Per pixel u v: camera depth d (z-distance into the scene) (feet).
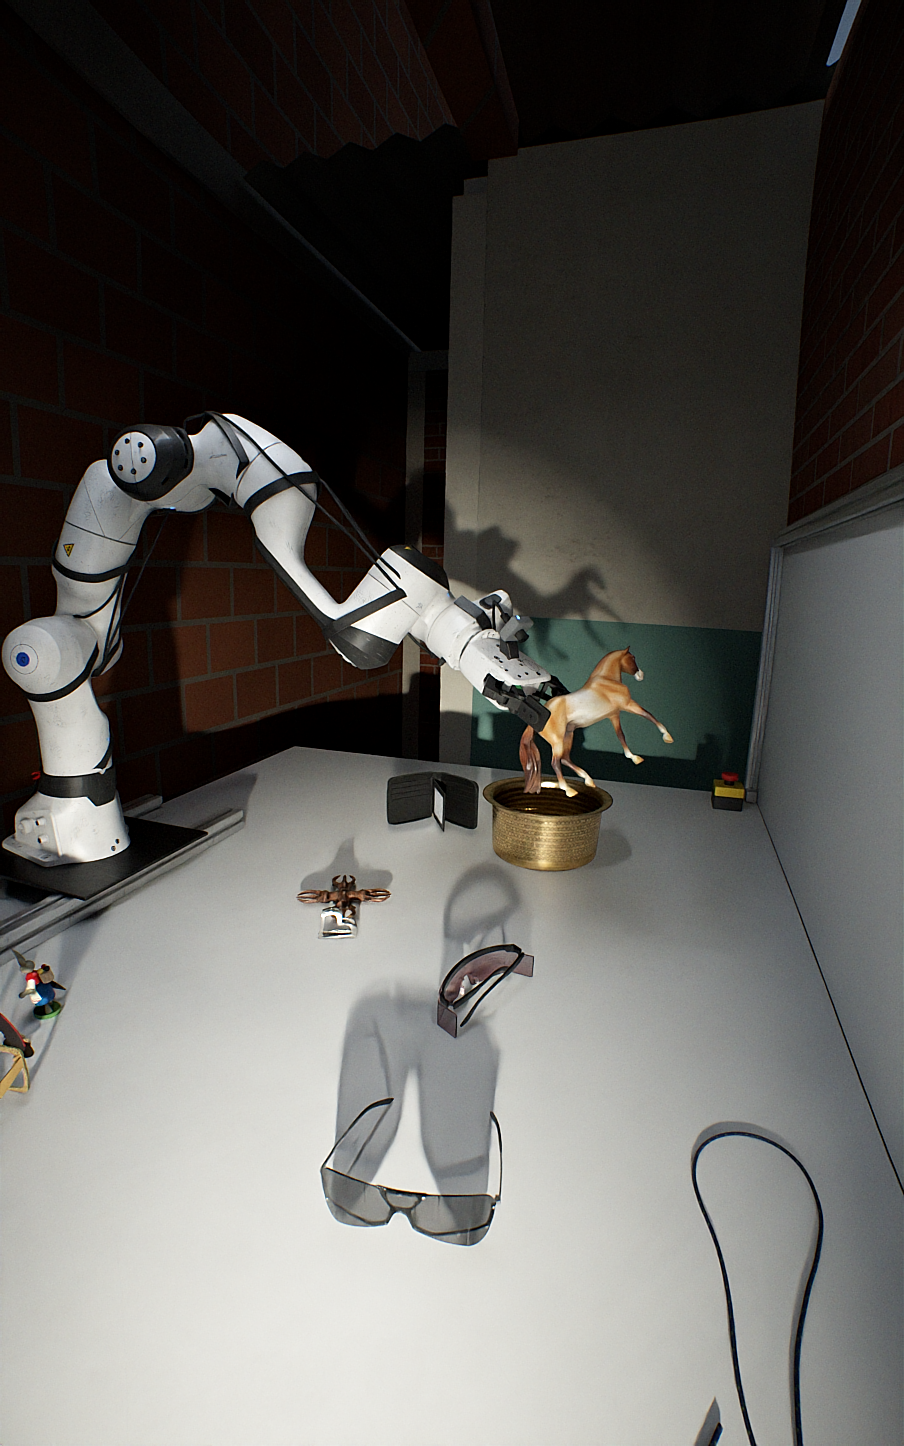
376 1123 1.968
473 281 6.802
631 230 6.233
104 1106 1.950
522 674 2.955
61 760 3.272
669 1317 1.387
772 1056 2.276
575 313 6.577
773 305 6.008
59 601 3.306
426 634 3.188
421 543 13.731
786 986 2.712
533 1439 1.171
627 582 7.029
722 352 6.245
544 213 6.436
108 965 2.722
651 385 6.520
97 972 2.664
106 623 3.357
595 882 3.738
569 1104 2.067
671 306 6.289
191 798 4.918
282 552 2.987
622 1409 1.218
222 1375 1.256
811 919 3.108
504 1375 1.272
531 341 6.772
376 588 2.950
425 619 3.155
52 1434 1.167
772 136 5.698
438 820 4.527
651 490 6.752
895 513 2.376
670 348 6.383
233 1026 2.394
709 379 6.340
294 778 5.512
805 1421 1.209
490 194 6.546
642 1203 1.688
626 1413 1.212
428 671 14.277
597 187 6.232
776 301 5.992
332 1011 2.523
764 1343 1.335
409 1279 1.471
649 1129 1.955
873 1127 1.926
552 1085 2.155
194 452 2.919
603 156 6.151
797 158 5.677
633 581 7.008
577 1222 1.633
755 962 2.906
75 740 3.270
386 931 3.150
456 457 7.284
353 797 5.087
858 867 2.498
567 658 7.396
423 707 14.484
